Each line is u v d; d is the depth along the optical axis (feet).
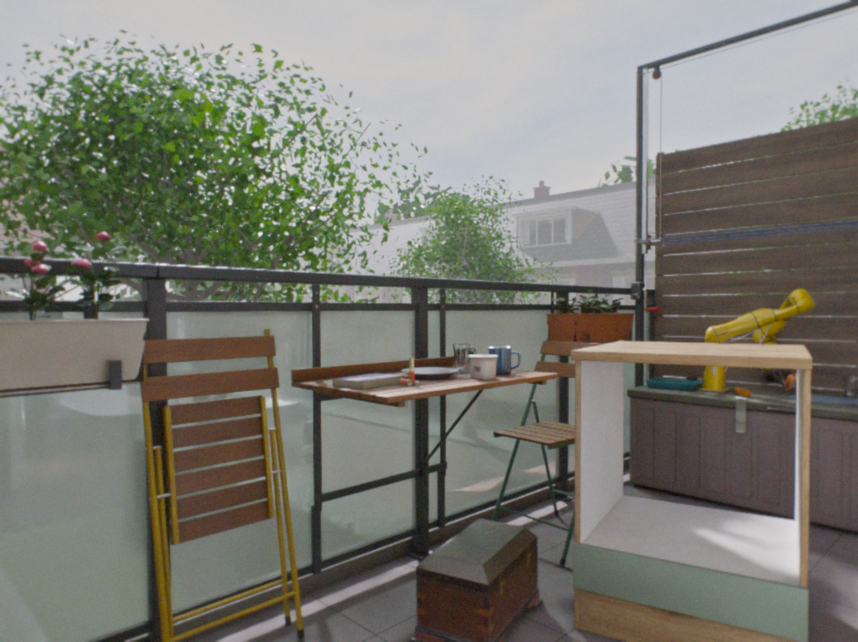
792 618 4.964
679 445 10.090
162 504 5.144
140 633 5.312
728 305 11.223
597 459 6.444
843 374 9.957
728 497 9.548
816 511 8.685
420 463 7.664
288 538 5.878
